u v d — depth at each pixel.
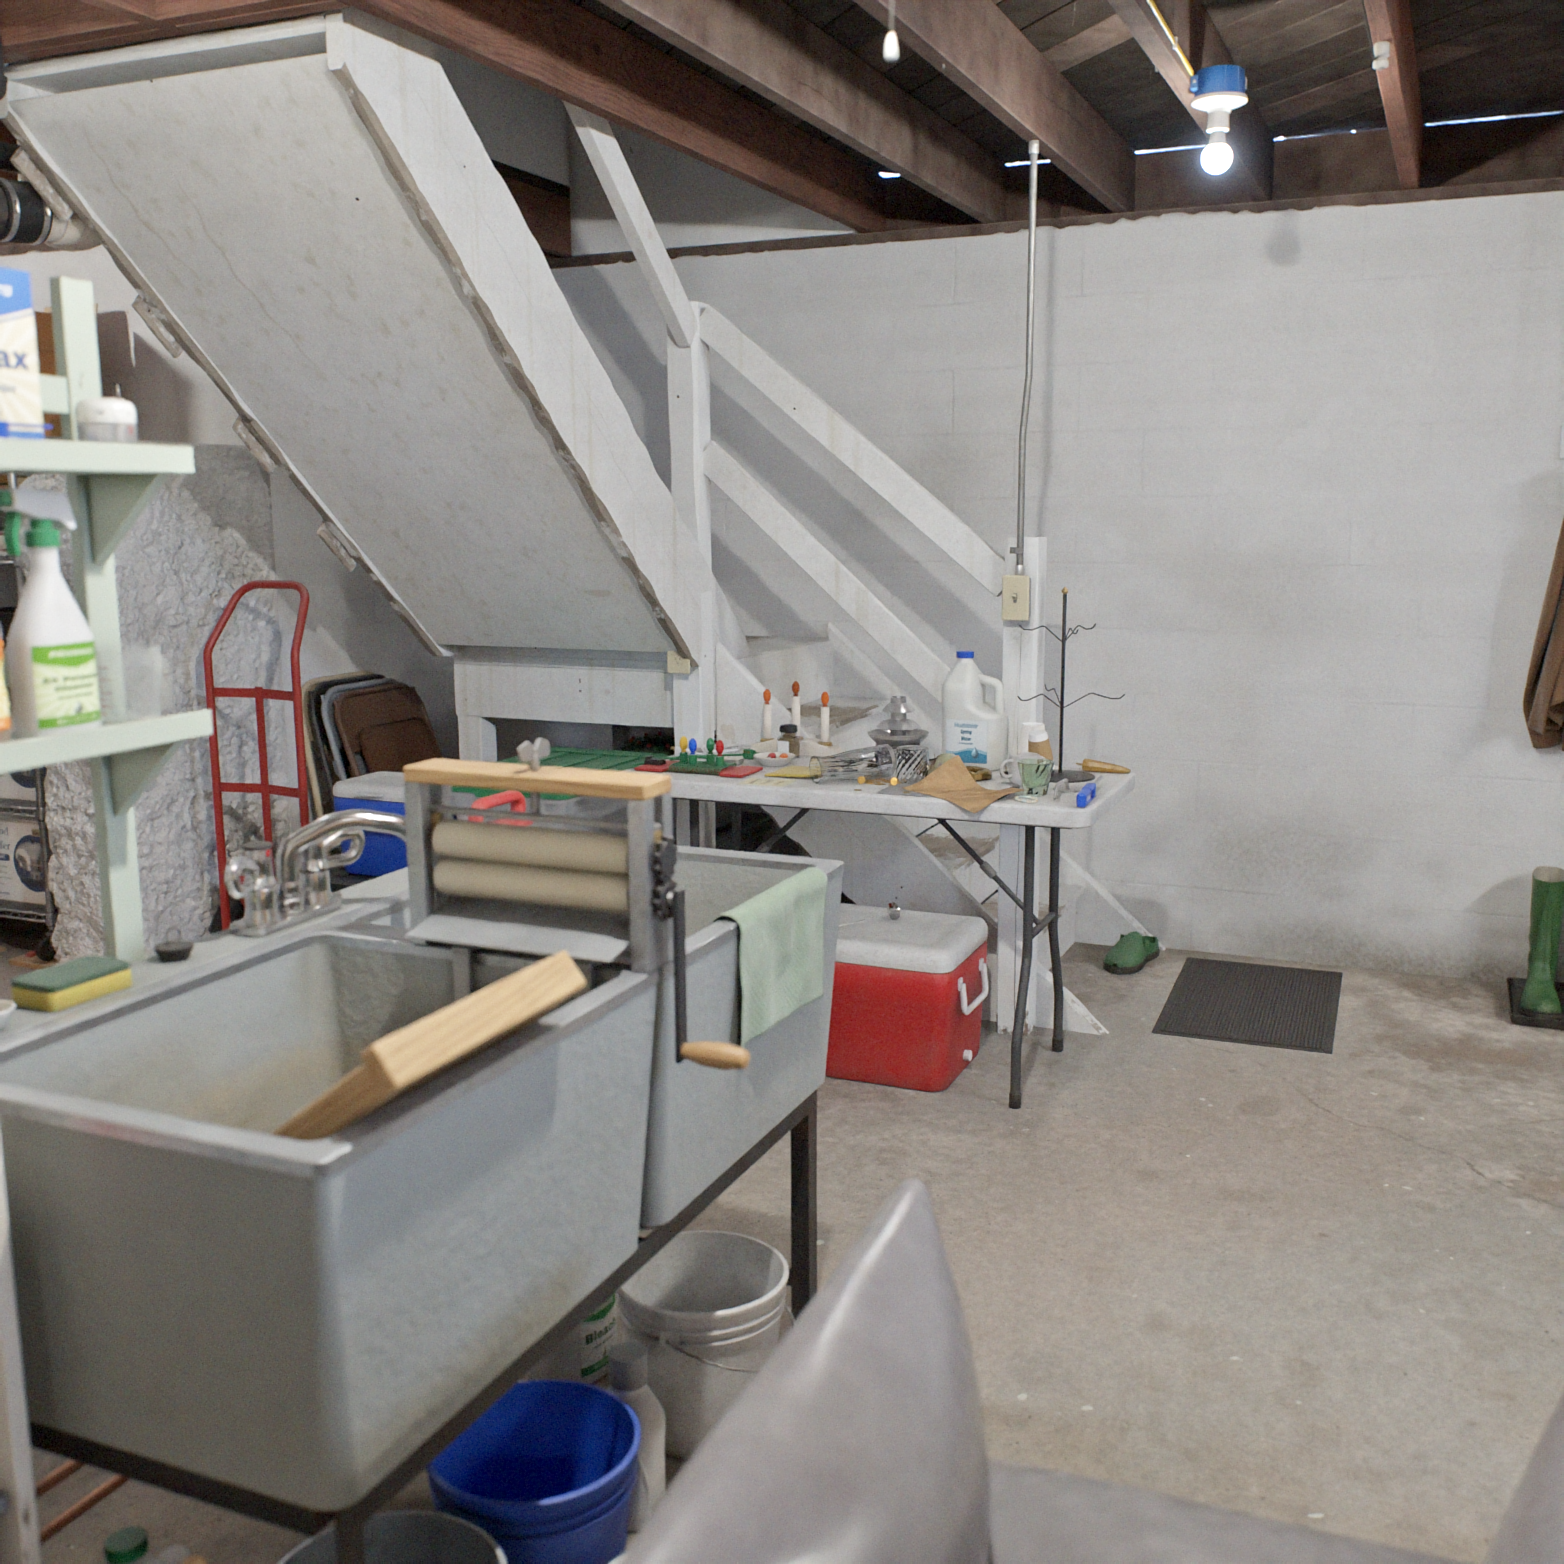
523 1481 2.074
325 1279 1.341
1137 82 3.969
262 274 3.440
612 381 5.446
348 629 5.232
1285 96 4.116
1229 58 3.714
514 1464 2.068
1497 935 4.578
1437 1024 4.235
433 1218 1.473
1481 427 4.378
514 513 3.969
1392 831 4.648
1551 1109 3.637
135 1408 1.474
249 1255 1.366
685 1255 2.492
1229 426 4.648
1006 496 4.952
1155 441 4.741
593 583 4.150
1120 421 4.773
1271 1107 3.659
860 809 3.628
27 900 4.954
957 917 3.986
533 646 4.519
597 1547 1.882
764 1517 1.079
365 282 3.373
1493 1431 2.378
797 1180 2.456
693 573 4.291
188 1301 1.411
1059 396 4.834
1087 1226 3.061
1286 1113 3.623
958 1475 1.255
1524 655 4.428
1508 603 4.423
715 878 2.469
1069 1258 2.932
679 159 5.210
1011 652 4.002
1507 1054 4.001
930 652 4.129
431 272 3.292
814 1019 2.362
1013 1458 2.318
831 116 3.585
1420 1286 2.819
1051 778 3.770
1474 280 4.326
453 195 3.187
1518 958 4.565
